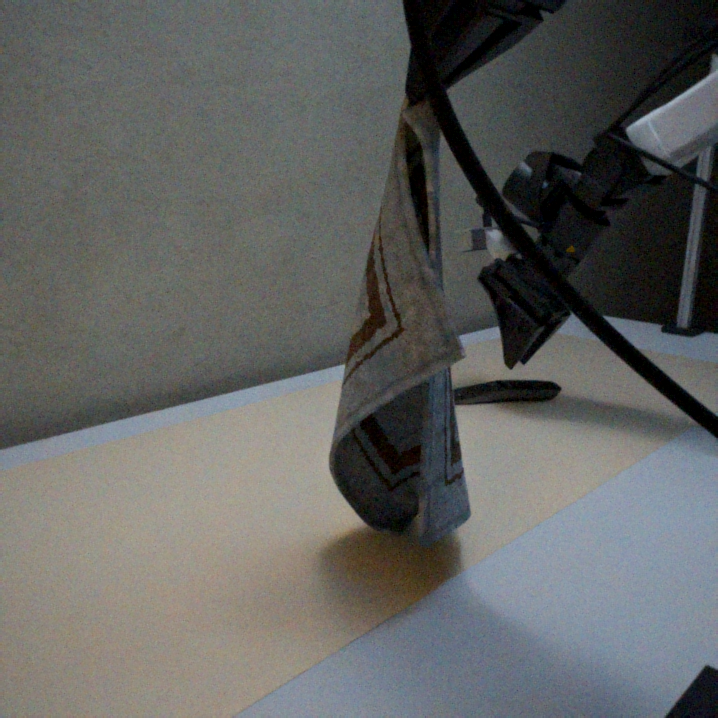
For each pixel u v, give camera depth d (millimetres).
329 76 1015
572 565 550
